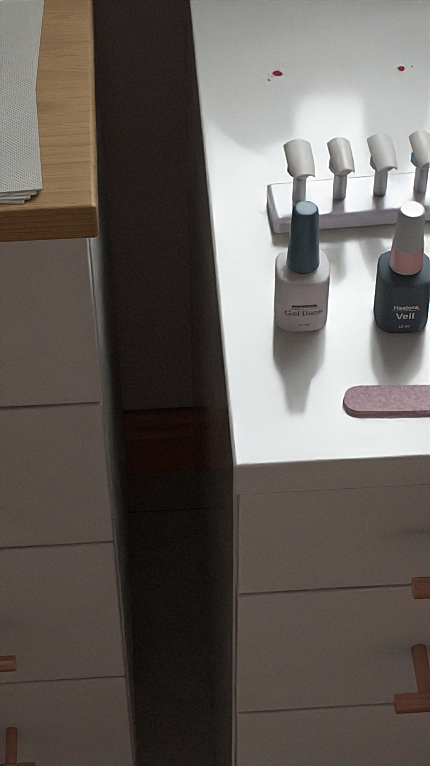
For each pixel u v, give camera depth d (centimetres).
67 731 134.4
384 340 87.6
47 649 124.7
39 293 95.5
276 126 99.8
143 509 174.9
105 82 139.9
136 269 157.2
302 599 93.6
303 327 87.6
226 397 85.5
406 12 107.6
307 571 91.5
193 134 122.1
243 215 94.4
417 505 87.5
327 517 87.8
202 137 99.4
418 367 86.3
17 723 132.8
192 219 135.4
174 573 169.3
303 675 100.0
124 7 134.2
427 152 91.0
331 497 86.4
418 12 107.6
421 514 88.1
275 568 91.1
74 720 133.1
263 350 87.2
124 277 157.9
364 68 103.6
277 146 98.5
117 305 160.8
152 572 169.4
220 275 91.0
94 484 109.6
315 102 101.3
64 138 92.9
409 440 82.9
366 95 101.8
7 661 118.3
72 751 137.0
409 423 83.7
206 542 143.9
